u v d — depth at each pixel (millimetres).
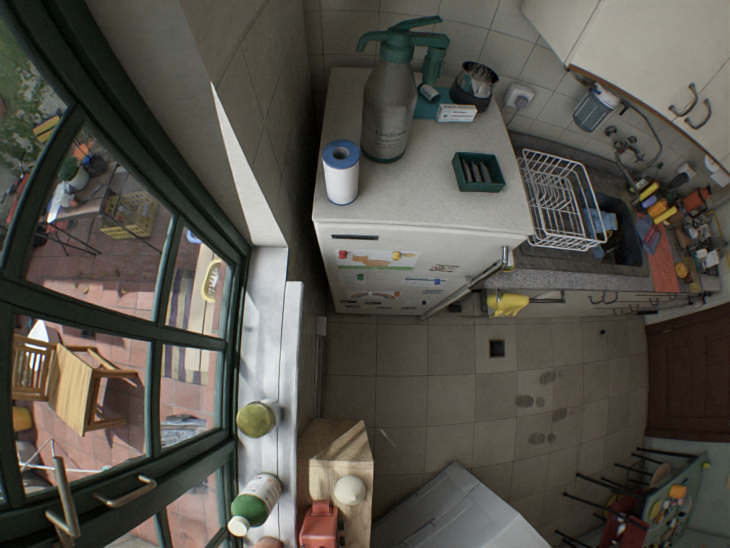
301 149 731
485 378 1605
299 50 560
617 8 196
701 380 984
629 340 1664
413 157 607
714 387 839
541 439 1488
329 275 913
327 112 642
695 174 722
